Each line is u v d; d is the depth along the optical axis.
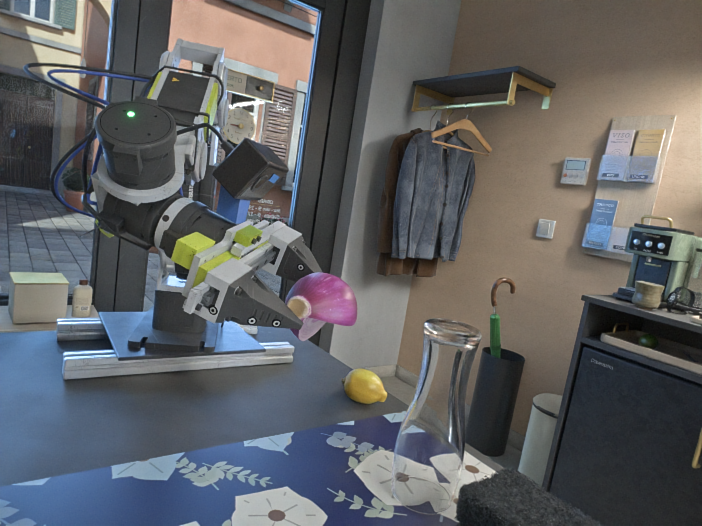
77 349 0.780
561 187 2.279
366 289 2.874
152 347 0.734
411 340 3.053
